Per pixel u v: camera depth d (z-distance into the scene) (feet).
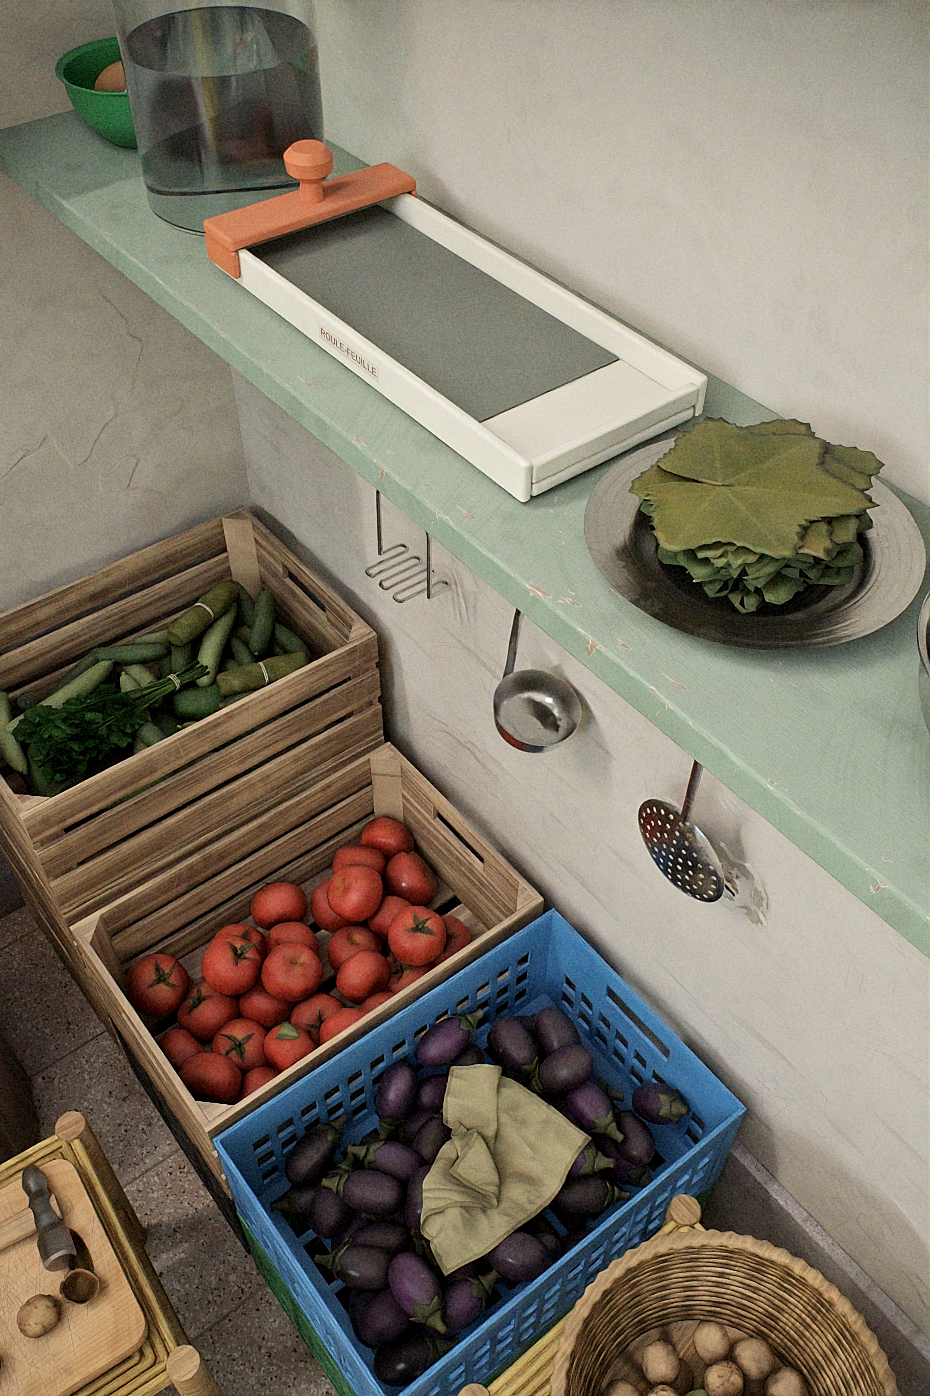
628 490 2.361
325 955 5.059
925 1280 3.821
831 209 2.297
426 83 3.084
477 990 4.702
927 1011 3.187
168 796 4.494
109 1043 5.448
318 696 5.239
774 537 2.109
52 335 4.326
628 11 2.466
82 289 4.295
